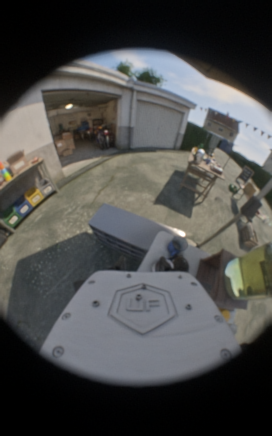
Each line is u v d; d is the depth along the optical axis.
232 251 1.292
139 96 1.970
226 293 0.228
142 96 1.991
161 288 0.060
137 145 3.735
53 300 0.697
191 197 2.011
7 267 0.689
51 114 2.663
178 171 2.729
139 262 1.141
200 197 2.066
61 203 1.565
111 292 0.055
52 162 1.581
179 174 2.609
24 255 0.897
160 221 1.538
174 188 2.127
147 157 3.139
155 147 4.195
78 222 1.376
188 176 2.627
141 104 2.324
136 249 0.935
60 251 1.074
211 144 2.709
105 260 1.110
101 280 0.069
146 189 1.983
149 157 3.161
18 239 1.002
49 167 1.576
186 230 1.482
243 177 3.207
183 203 1.855
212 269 0.441
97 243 1.225
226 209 1.958
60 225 1.301
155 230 0.905
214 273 0.426
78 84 0.820
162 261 0.135
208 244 1.356
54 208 1.480
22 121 0.576
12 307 0.410
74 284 0.081
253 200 0.369
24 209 1.146
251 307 0.657
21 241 1.000
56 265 0.956
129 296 0.053
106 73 0.867
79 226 1.338
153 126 3.223
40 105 0.638
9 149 0.649
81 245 1.176
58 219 1.359
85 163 2.581
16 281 0.645
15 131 0.577
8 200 0.983
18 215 1.062
